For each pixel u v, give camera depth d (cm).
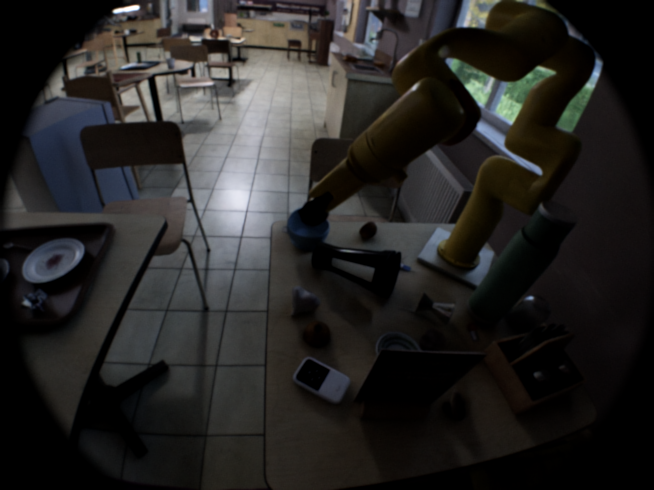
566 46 43.0
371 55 323.9
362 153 38.3
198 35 1116.0
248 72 575.1
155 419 103.3
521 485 54.7
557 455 61.0
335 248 72.3
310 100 452.3
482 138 133.0
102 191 140.9
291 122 363.8
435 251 84.2
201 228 158.8
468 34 35.7
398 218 227.7
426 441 47.0
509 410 52.2
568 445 63.8
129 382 107.5
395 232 91.3
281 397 50.3
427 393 47.3
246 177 247.5
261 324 142.6
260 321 143.8
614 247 74.7
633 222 68.4
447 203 155.6
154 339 128.6
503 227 124.1
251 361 127.7
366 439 46.5
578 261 87.3
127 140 117.8
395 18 244.5
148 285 151.0
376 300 69.7
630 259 69.3
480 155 140.1
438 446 46.5
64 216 78.4
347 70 217.1
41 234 70.6
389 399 49.3
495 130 141.7
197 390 114.7
